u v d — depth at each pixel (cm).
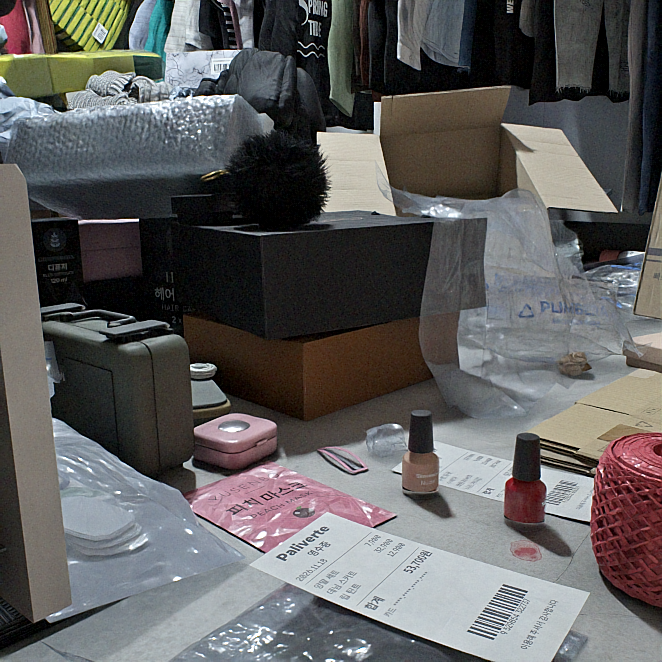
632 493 42.6
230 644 40.7
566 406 79.2
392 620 37.1
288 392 76.7
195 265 89.4
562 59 164.7
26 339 29.7
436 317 88.9
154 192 97.7
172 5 247.1
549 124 217.1
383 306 80.1
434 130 159.2
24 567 31.4
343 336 77.7
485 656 34.1
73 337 62.1
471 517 54.9
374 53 186.0
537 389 85.2
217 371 85.7
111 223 113.9
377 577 40.9
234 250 77.6
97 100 155.5
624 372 91.5
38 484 31.0
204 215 88.5
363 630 41.8
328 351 76.7
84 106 156.0
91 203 105.4
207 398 74.7
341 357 78.5
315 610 43.7
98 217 111.9
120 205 104.8
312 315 75.9
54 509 31.8
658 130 156.4
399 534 52.5
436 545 50.9
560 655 39.5
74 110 157.6
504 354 100.8
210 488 59.4
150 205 103.3
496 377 90.2
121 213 108.6
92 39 255.6
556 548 50.3
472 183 168.3
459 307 85.3
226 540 52.0
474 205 166.2
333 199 135.9
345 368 79.5
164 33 246.9
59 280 106.7
